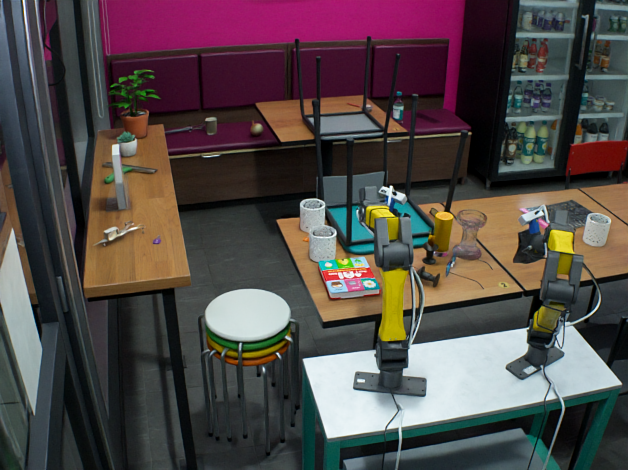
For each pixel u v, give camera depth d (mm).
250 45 4298
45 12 1988
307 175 4344
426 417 1675
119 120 4303
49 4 2089
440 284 2198
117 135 2973
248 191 4287
